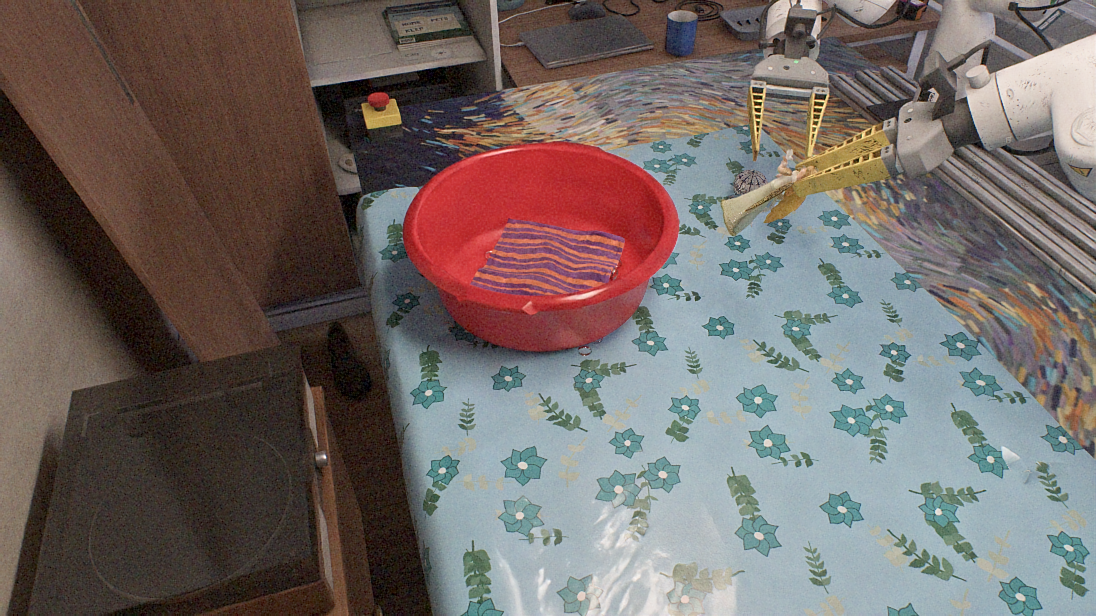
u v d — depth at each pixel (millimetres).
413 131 1551
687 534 871
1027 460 935
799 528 874
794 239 1265
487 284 1172
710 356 1073
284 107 1954
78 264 1594
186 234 1715
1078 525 869
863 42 2250
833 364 1056
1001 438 960
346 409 2152
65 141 1260
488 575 829
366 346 2334
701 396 1021
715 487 916
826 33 2179
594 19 2235
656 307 1150
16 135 1436
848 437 965
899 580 825
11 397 1202
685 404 1011
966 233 1269
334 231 2237
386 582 1769
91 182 1308
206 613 1016
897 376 1040
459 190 1208
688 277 1200
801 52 1037
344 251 2292
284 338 2367
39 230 1442
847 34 2172
